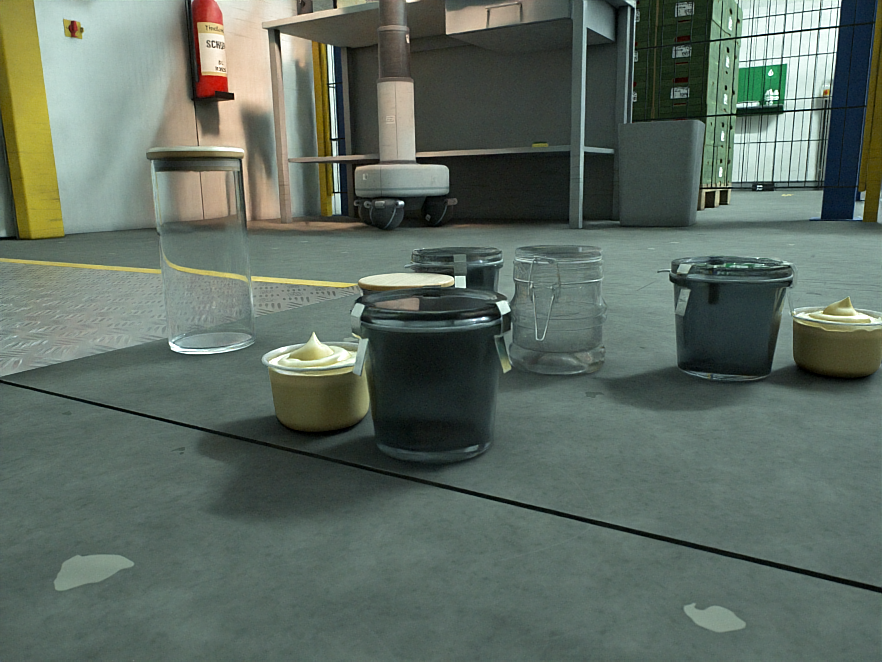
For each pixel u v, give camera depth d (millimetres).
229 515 405
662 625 298
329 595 325
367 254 1892
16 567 354
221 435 545
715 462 468
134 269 1614
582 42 2590
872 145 2744
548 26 2739
